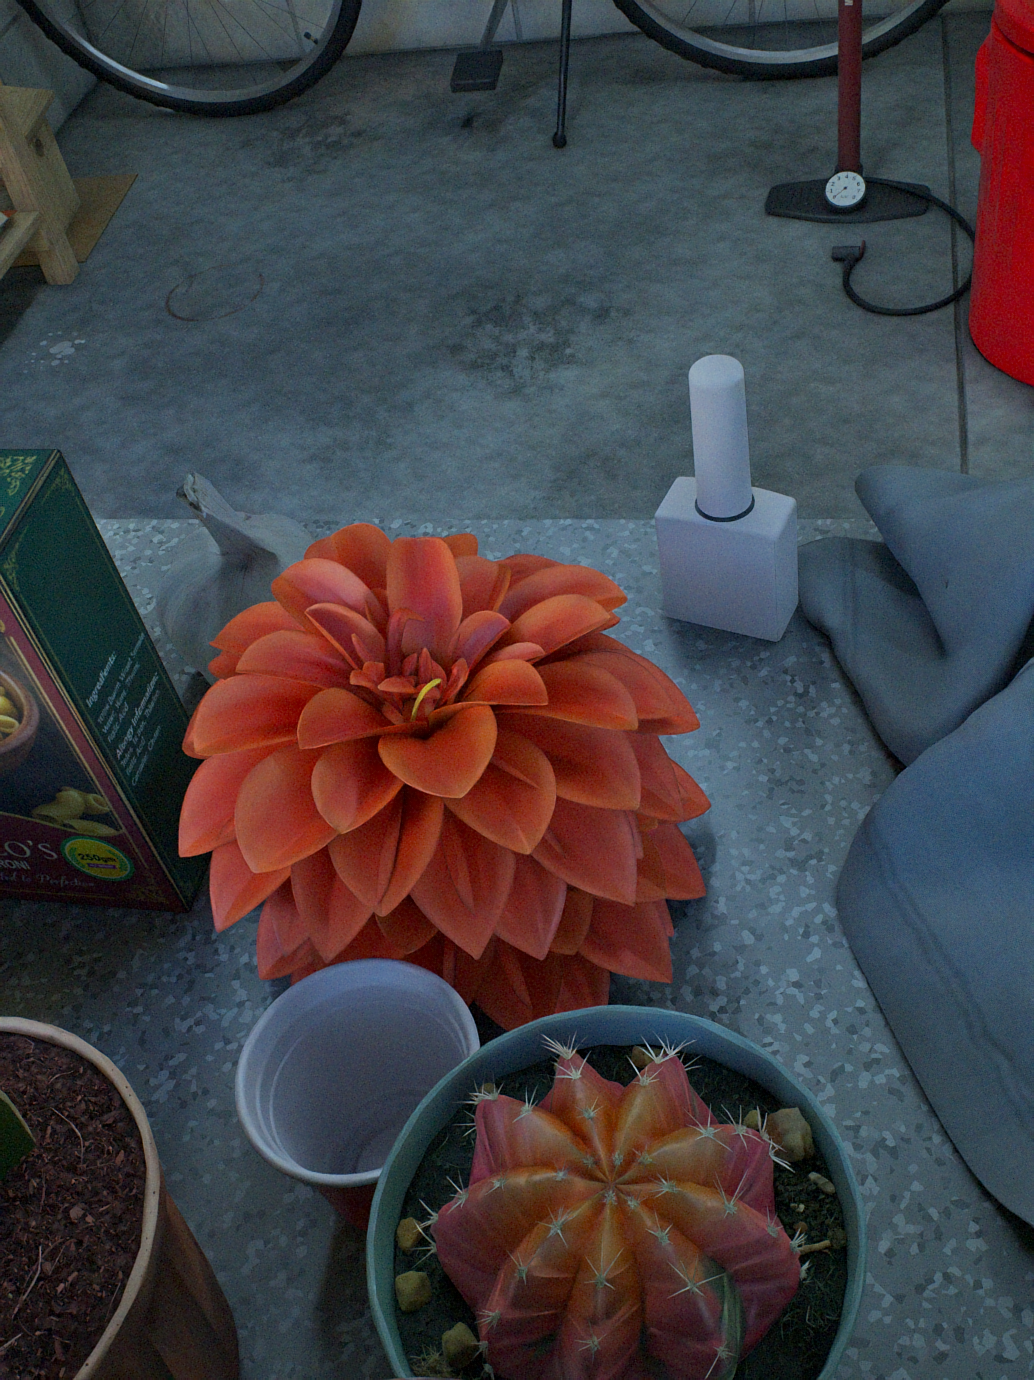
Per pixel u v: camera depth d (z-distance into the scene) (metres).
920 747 0.375
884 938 0.351
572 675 0.324
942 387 1.936
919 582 0.400
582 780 0.313
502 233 2.370
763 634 0.428
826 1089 0.334
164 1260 0.265
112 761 0.351
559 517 1.877
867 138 2.400
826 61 2.531
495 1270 0.242
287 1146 0.307
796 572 0.426
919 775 0.352
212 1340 0.292
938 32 2.615
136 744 0.362
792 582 0.425
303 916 0.306
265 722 0.327
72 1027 0.376
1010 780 0.345
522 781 0.309
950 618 0.387
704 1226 0.231
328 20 2.623
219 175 2.661
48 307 2.435
